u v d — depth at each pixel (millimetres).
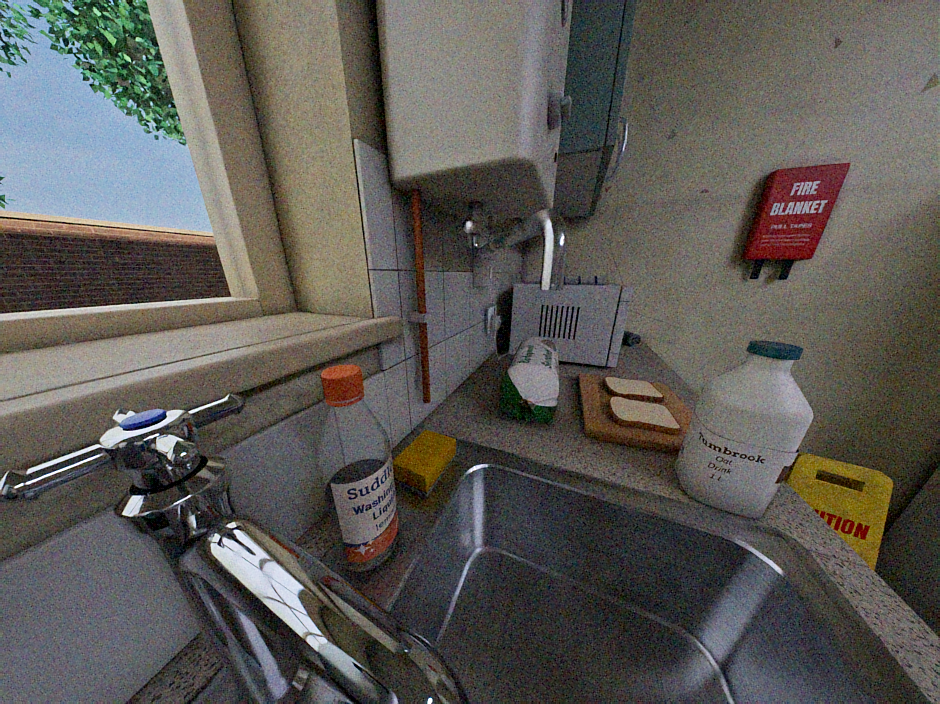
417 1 256
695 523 304
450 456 395
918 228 747
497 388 672
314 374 289
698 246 971
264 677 159
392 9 267
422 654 77
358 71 287
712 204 920
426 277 462
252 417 235
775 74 770
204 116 302
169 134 5343
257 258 361
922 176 716
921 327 803
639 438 434
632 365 845
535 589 380
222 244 367
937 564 833
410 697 69
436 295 504
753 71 786
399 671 72
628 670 300
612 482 363
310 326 302
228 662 145
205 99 293
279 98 314
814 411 977
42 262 3075
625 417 474
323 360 259
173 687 182
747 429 285
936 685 180
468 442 450
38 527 140
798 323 921
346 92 277
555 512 375
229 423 219
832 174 761
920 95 677
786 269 876
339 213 331
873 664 190
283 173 348
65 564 144
